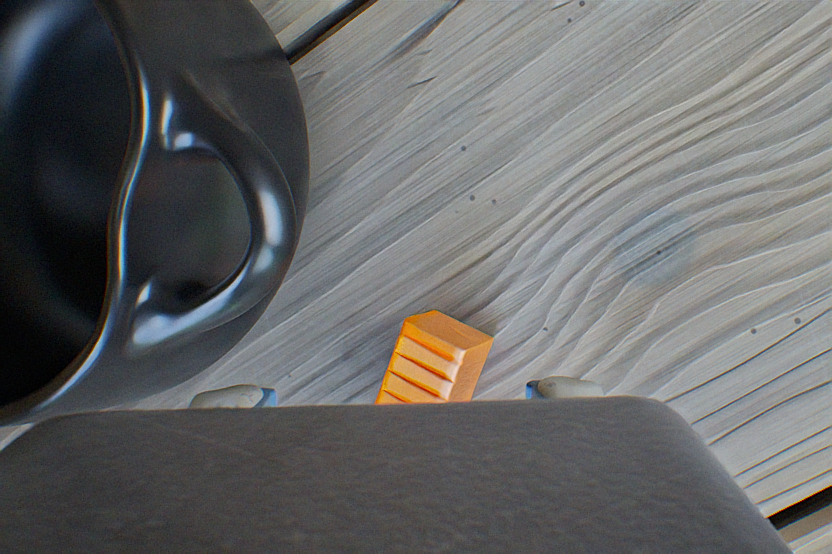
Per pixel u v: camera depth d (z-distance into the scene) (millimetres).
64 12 228
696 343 192
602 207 198
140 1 171
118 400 188
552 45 201
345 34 216
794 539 185
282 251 168
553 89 201
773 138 187
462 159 207
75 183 230
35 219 234
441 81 209
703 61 191
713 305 191
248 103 183
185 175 173
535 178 202
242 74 185
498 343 205
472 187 207
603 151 198
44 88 233
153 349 176
